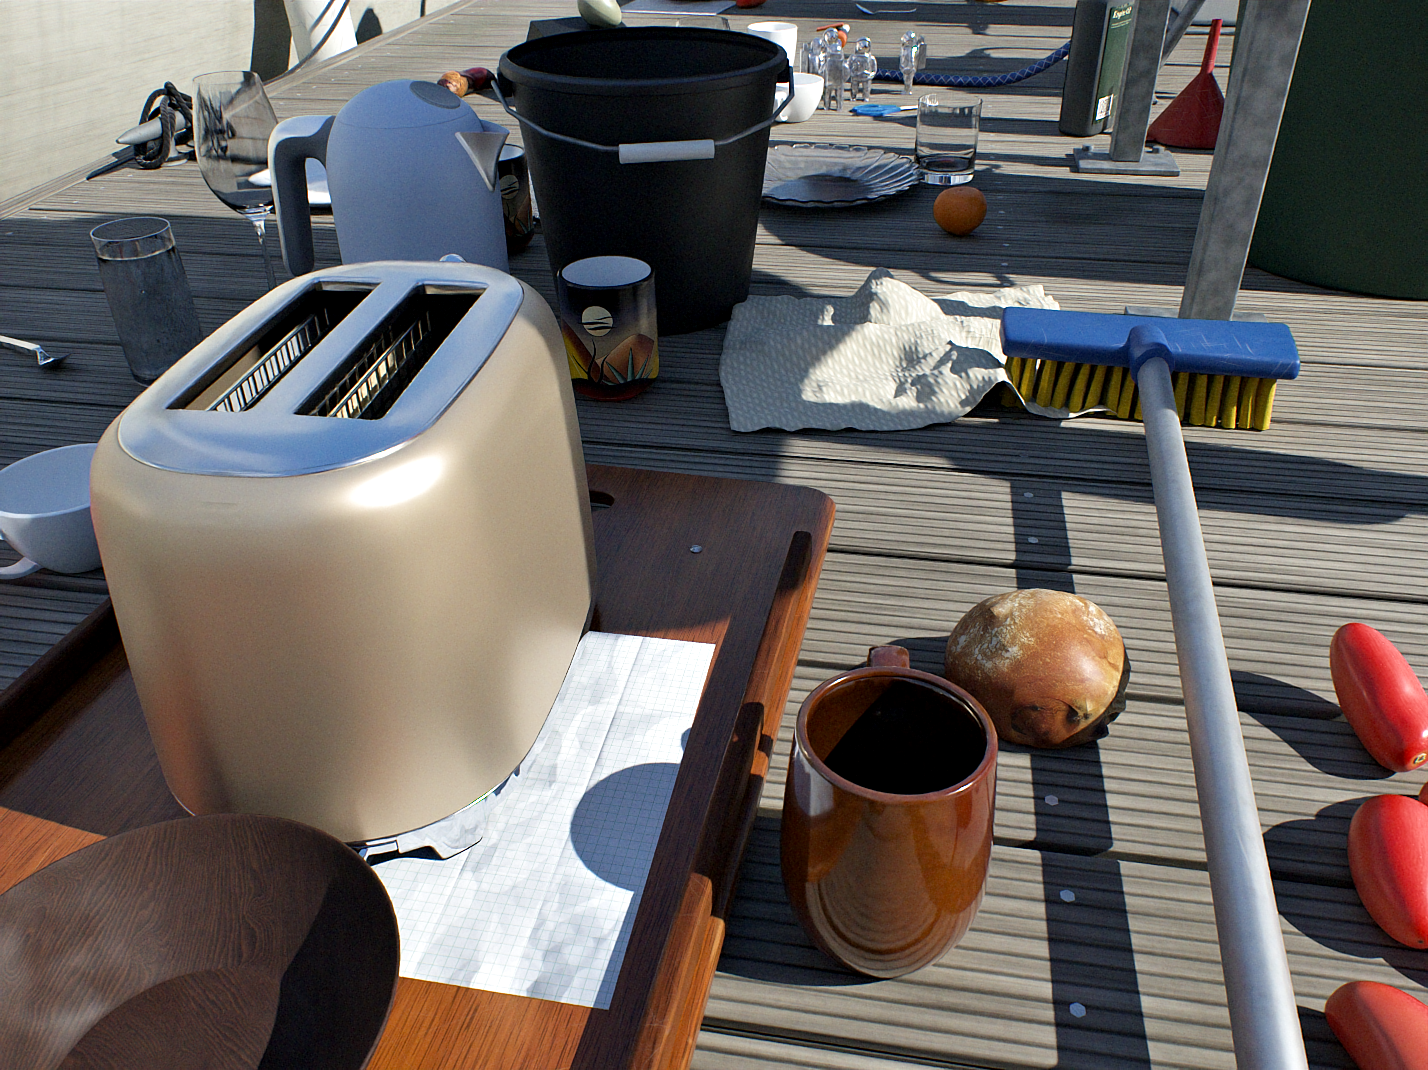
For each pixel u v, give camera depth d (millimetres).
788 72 1082
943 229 1369
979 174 1561
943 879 461
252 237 1377
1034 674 616
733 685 628
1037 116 1826
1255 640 711
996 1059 482
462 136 937
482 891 512
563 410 587
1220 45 2298
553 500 563
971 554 793
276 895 483
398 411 468
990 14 2637
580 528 619
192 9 2627
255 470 434
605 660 647
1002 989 507
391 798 496
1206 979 510
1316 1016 494
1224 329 942
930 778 533
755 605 689
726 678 633
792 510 779
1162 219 1394
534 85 987
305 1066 441
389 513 442
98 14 2410
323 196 1430
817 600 752
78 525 749
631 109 973
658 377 1040
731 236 1084
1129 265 1263
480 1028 456
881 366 1031
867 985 509
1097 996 504
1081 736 622
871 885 461
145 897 479
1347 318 1131
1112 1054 481
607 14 1925
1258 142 977
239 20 2772
